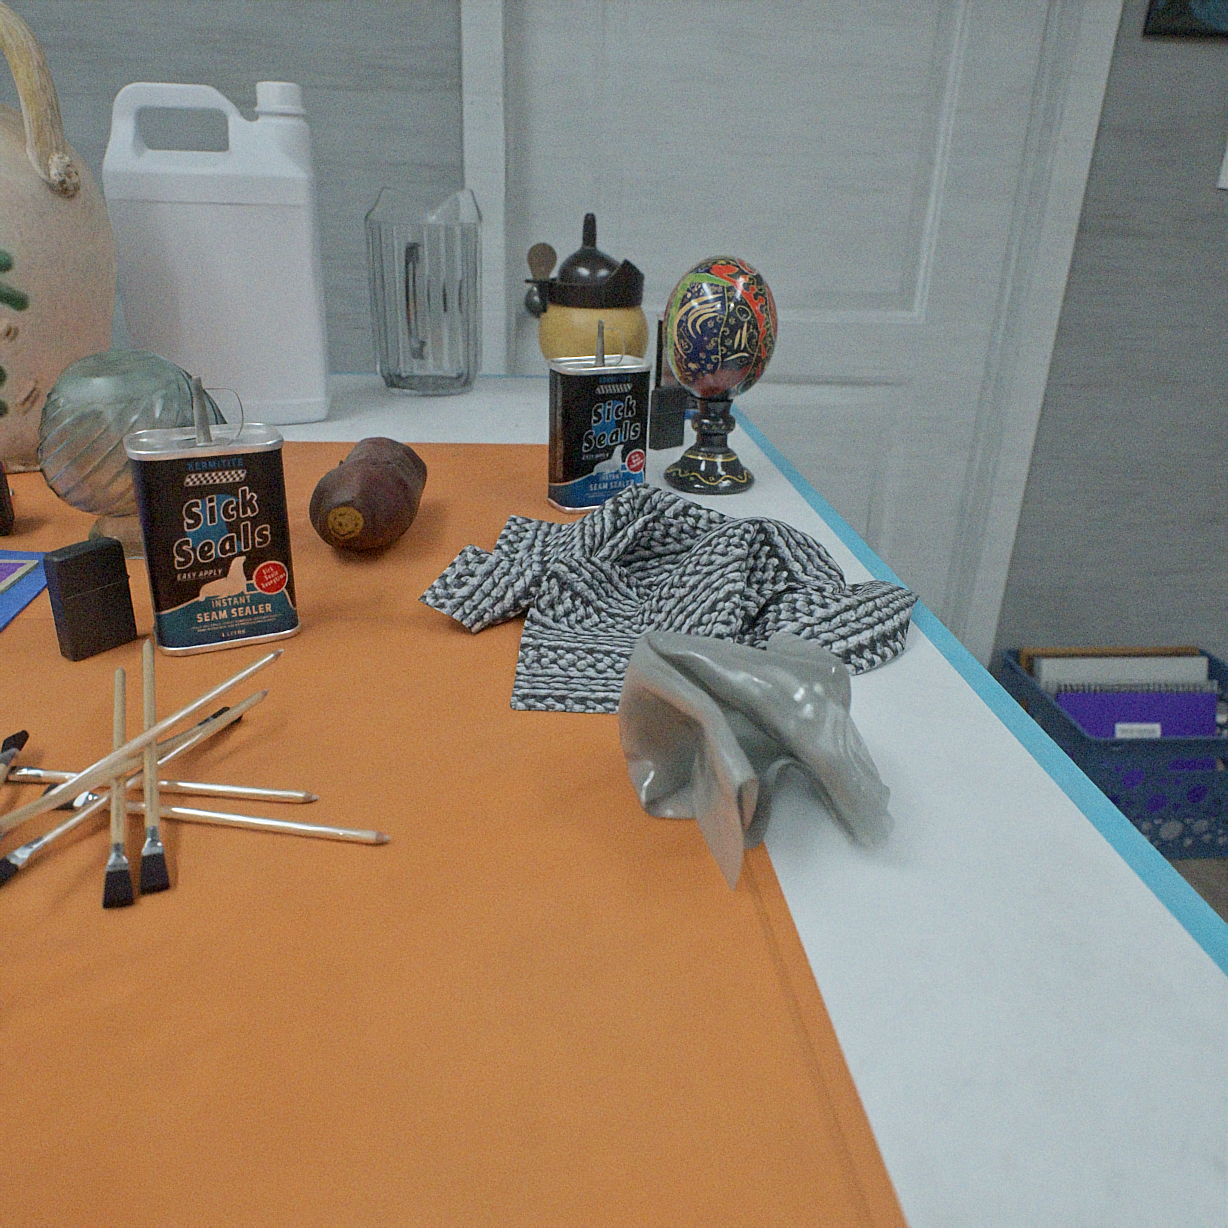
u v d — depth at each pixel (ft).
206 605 1.722
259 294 3.089
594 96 5.636
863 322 6.257
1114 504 6.611
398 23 5.193
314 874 1.217
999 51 5.719
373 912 1.159
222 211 2.973
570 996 1.051
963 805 1.406
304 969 1.074
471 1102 0.928
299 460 2.891
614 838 1.303
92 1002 1.022
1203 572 6.869
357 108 5.330
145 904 1.159
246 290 3.073
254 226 3.014
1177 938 1.170
